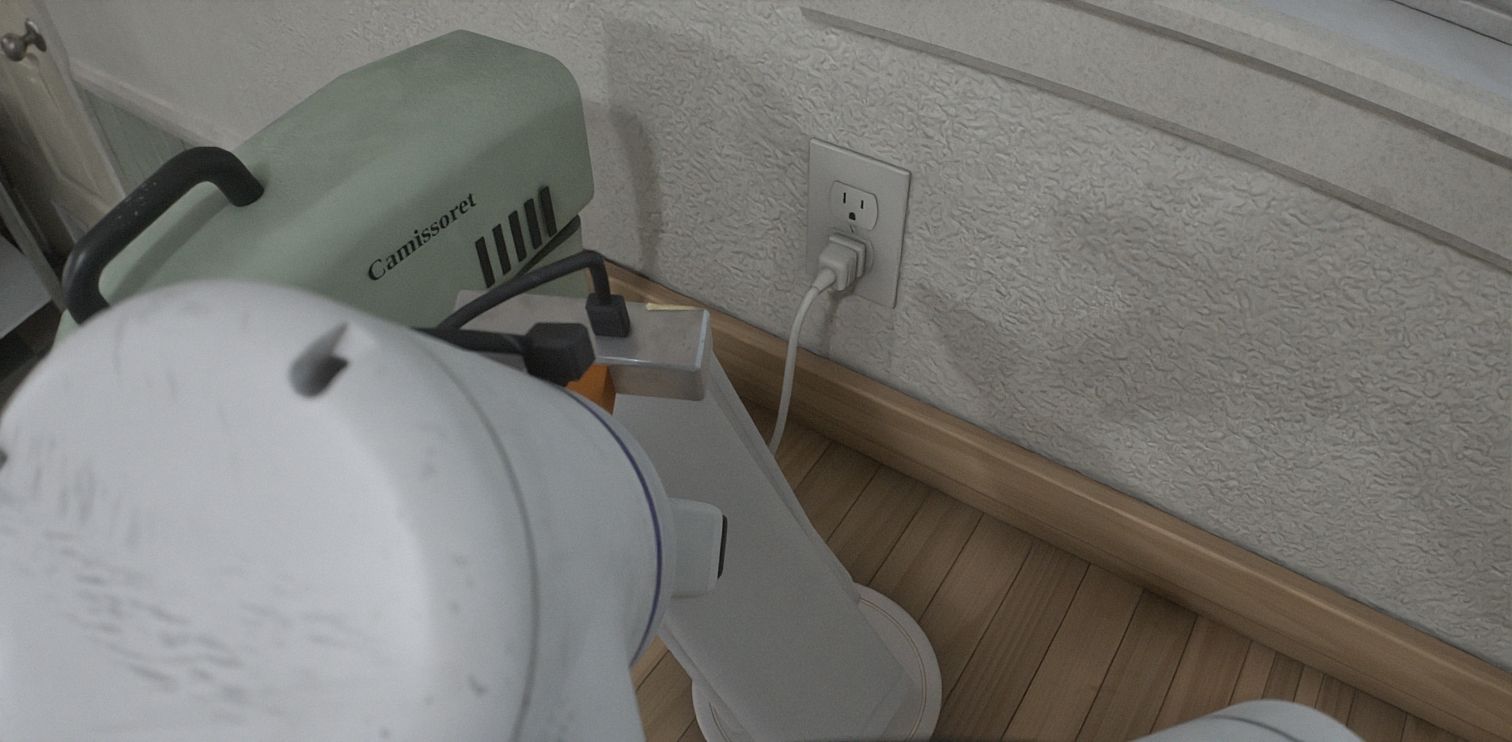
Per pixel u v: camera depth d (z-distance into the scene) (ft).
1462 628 1.720
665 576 0.804
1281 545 1.903
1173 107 1.422
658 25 1.992
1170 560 2.028
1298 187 1.411
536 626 0.421
